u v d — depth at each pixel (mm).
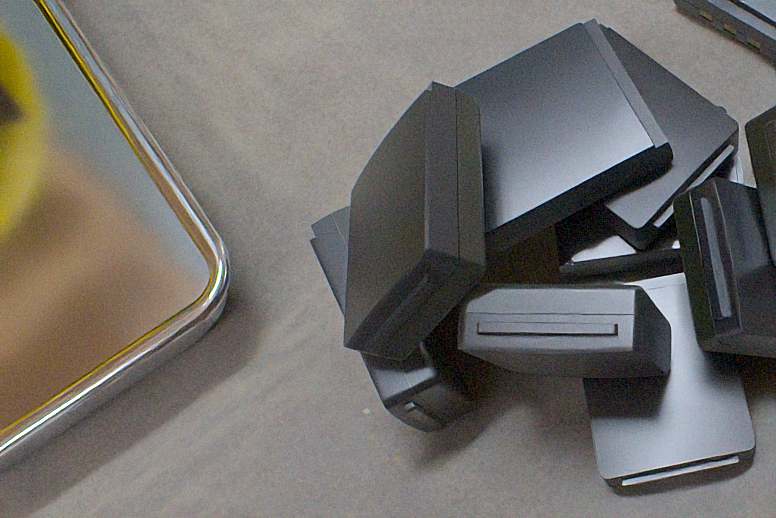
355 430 523
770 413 520
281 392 529
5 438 471
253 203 557
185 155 566
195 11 589
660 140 474
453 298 413
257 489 516
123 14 590
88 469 521
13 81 579
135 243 551
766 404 522
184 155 566
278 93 574
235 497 515
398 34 582
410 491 514
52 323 540
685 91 510
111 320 540
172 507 515
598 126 473
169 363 535
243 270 547
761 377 525
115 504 516
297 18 587
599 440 492
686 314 507
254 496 515
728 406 495
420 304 413
